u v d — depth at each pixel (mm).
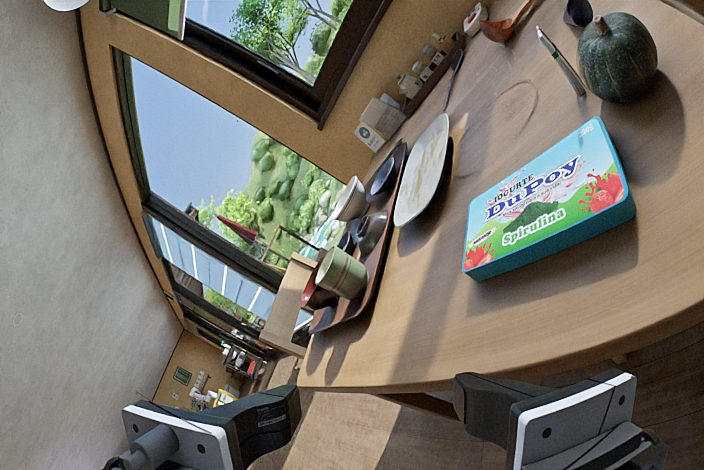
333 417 1821
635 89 109
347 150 1089
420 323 283
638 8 115
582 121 173
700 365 244
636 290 96
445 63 596
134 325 3606
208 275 2821
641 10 111
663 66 94
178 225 2177
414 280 337
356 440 1429
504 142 277
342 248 687
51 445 1517
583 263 138
